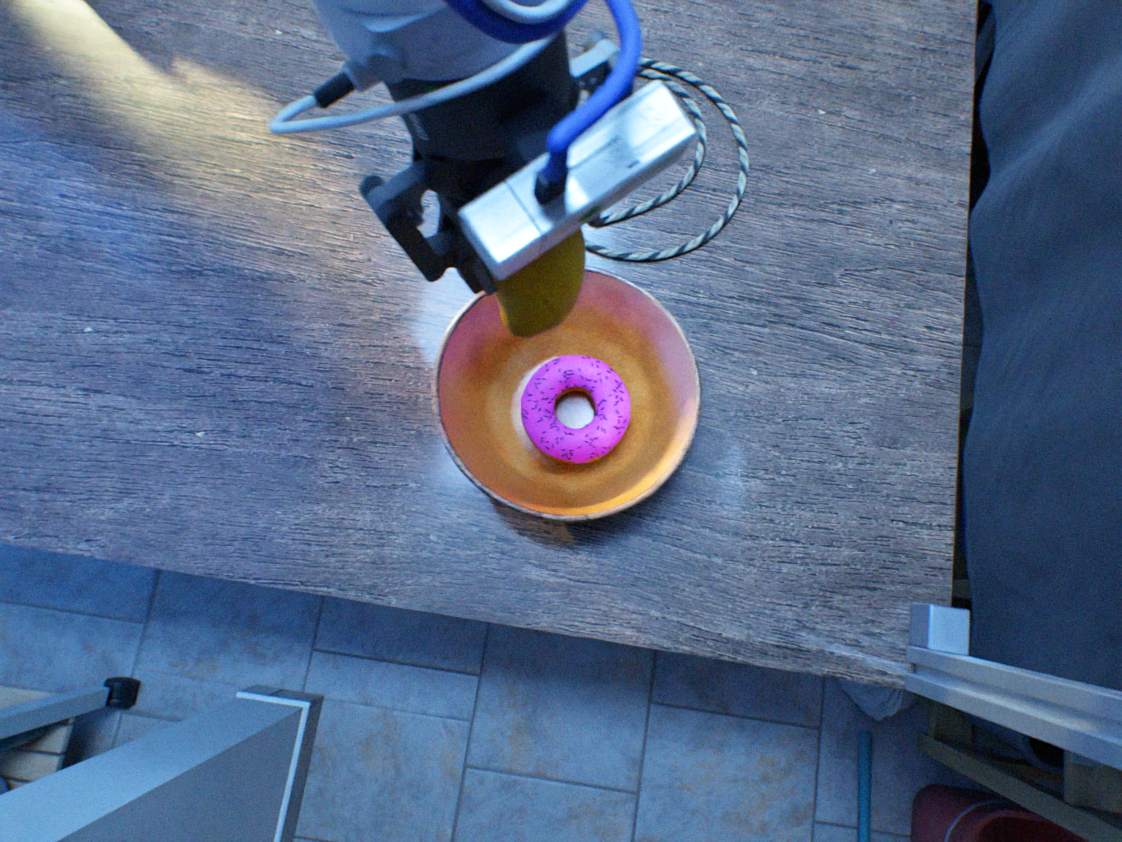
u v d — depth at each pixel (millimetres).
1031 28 675
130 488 647
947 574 642
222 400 666
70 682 1324
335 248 700
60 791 751
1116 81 535
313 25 753
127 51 743
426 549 640
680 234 708
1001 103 704
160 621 1349
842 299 696
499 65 218
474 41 210
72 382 668
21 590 1358
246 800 1058
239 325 682
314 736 1303
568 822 1286
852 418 671
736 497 654
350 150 723
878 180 724
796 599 635
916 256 707
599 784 1300
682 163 725
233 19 753
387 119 731
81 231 700
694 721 1325
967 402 1323
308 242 701
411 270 696
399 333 682
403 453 658
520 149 247
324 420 663
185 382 669
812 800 1299
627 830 1285
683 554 642
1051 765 1057
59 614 1349
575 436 621
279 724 1145
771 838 1285
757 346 685
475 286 380
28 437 656
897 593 637
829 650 626
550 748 1312
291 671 1334
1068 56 610
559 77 260
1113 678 465
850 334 689
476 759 1306
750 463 660
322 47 747
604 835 1282
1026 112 670
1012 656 569
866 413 672
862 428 669
